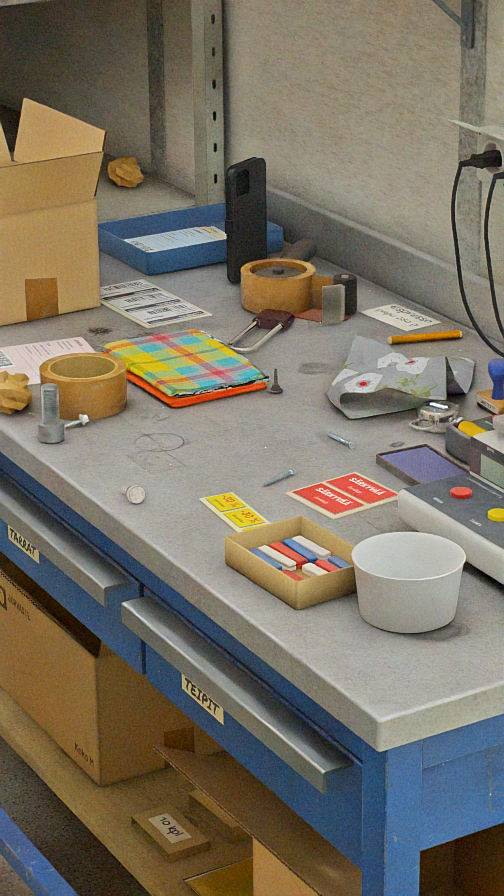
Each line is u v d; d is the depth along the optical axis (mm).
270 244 3127
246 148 3302
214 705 2201
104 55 3674
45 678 3051
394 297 2937
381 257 2965
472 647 1968
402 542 2063
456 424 2403
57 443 2449
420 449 2393
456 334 2768
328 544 2143
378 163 2980
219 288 2983
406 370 2499
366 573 1985
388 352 2623
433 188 2873
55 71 3864
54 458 2406
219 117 3313
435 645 1973
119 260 3112
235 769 2432
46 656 3030
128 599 2343
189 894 2708
